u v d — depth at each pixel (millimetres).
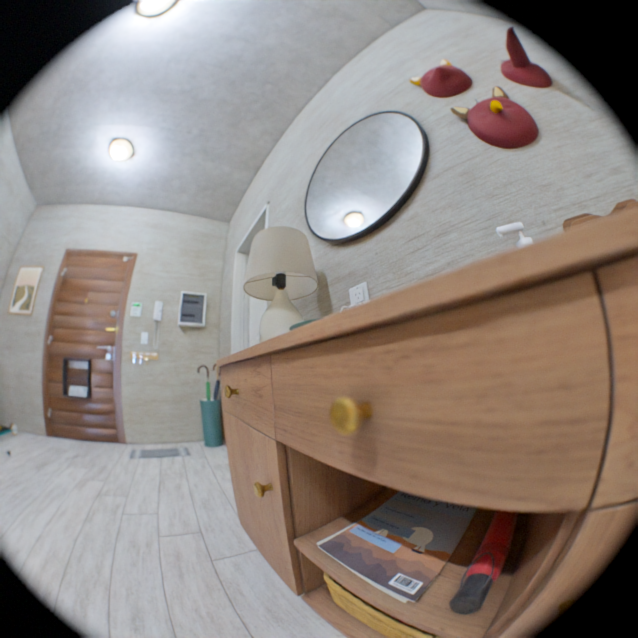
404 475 139
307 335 245
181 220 2240
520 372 83
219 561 436
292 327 408
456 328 122
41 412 903
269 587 340
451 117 311
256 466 399
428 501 333
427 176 433
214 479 1153
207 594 259
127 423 1552
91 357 1439
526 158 190
